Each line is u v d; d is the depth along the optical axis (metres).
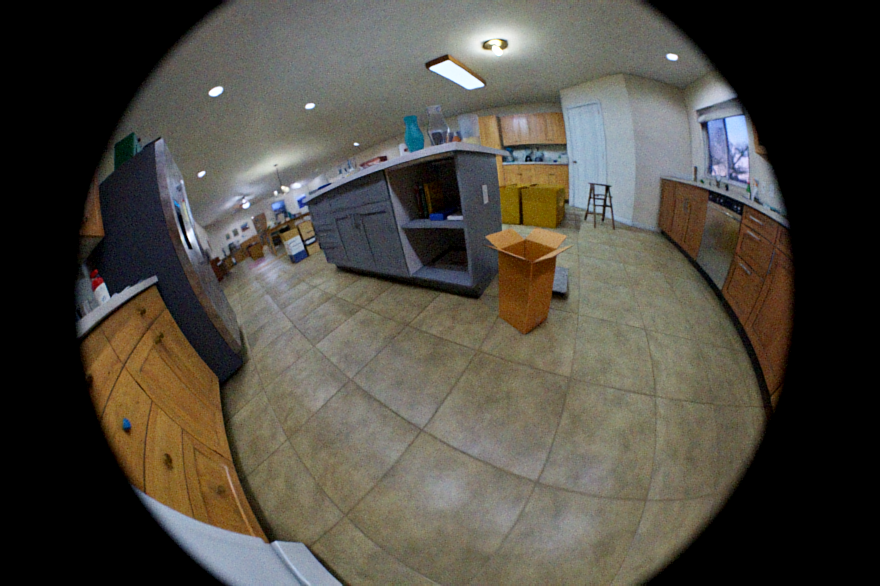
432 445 0.594
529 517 0.306
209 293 0.838
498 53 1.198
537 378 0.742
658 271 1.104
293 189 9.475
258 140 2.055
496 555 0.218
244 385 0.874
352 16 0.471
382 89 2.128
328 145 4.338
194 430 0.275
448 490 0.444
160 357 0.285
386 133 4.956
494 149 1.083
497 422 0.627
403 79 1.934
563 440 0.493
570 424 0.533
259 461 0.478
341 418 0.717
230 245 7.146
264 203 8.251
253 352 1.158
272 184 5.873
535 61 1.350
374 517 0.365
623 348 0.708
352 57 1.099
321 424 0.689
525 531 0.268
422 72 1.802
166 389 0.238
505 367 0.830
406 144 0.954
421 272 1.465
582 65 1.092
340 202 1.475
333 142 4.238
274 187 6.587
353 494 0.435
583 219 2.524
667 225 1.472
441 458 0.547
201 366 0.646
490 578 0.145
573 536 0.191
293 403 0.782
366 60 1.238
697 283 0.799
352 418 0.716
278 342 1.232
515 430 0.583
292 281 2.296
